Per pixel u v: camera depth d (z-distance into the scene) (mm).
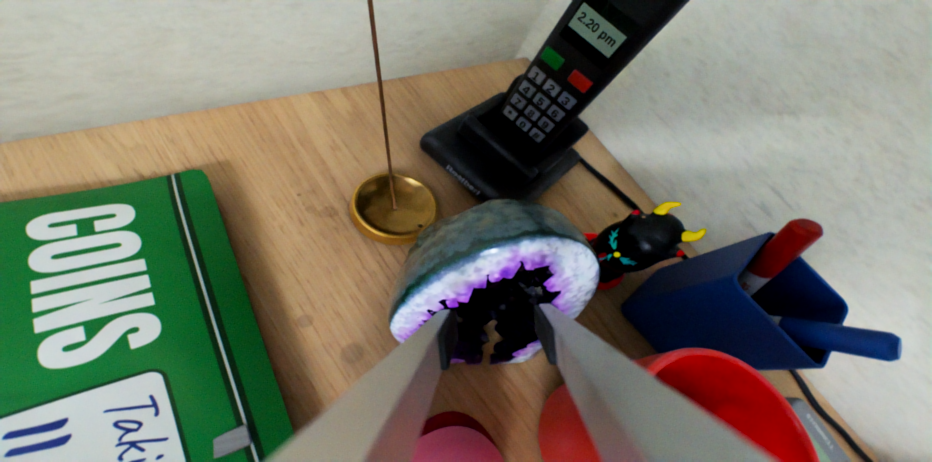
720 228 327
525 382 237
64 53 190
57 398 141
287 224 231
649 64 310
